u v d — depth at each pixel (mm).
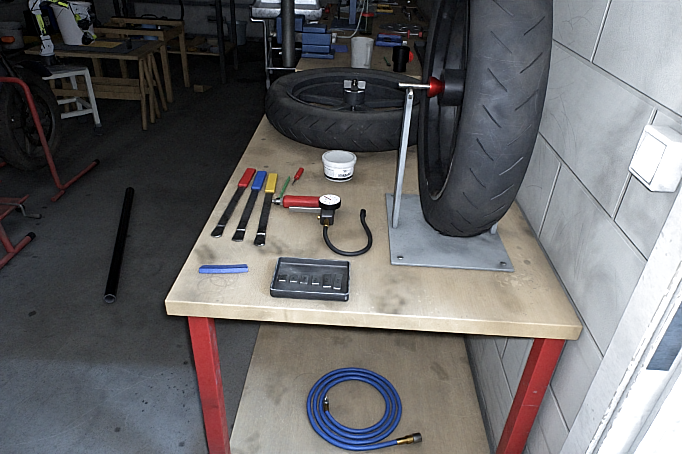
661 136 655
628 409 768
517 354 1231
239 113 4180
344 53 2270
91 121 3871
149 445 1528
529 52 697
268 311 911
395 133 1437
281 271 993
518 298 958
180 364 1810
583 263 917
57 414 1608
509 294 968
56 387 1699
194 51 4838
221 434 1141
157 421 1602
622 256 789
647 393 747
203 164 3285
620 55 831
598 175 881
